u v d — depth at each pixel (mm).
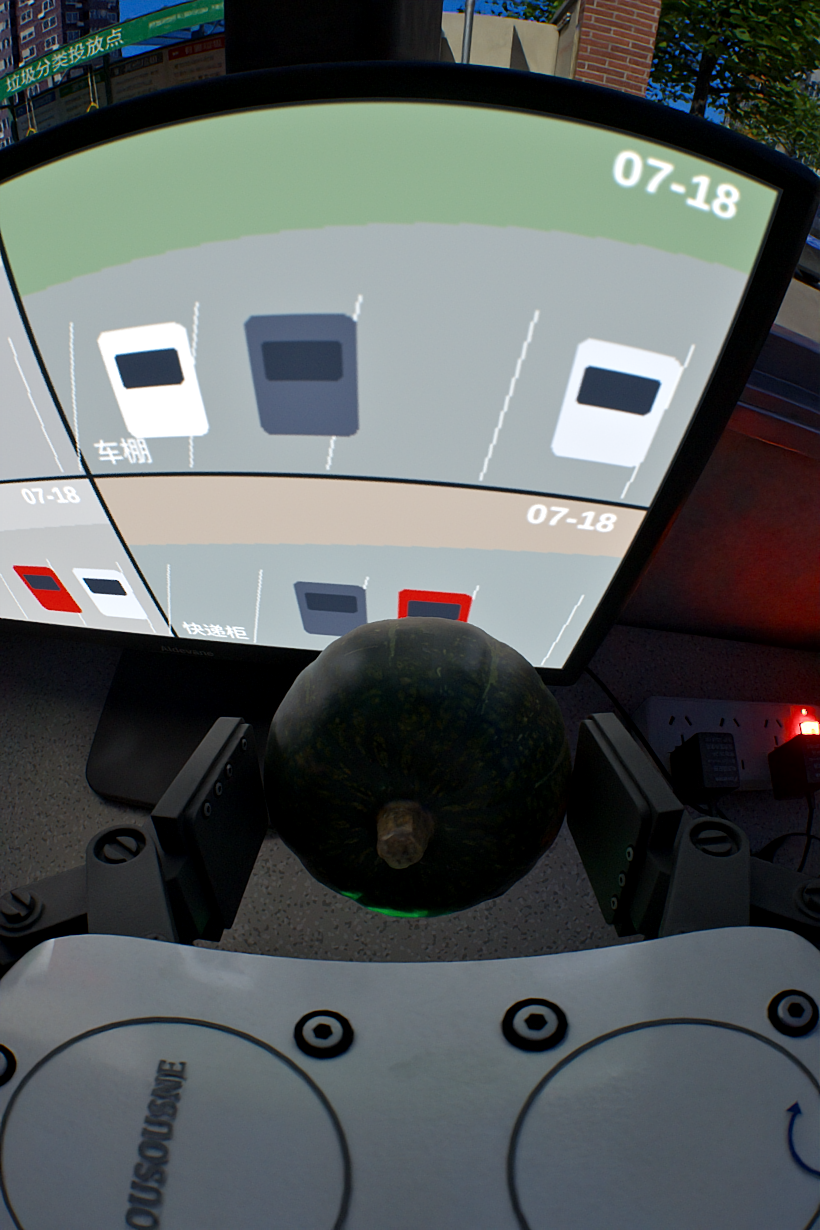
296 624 234
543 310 108
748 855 63
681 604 386
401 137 74
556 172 78
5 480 158
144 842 72
